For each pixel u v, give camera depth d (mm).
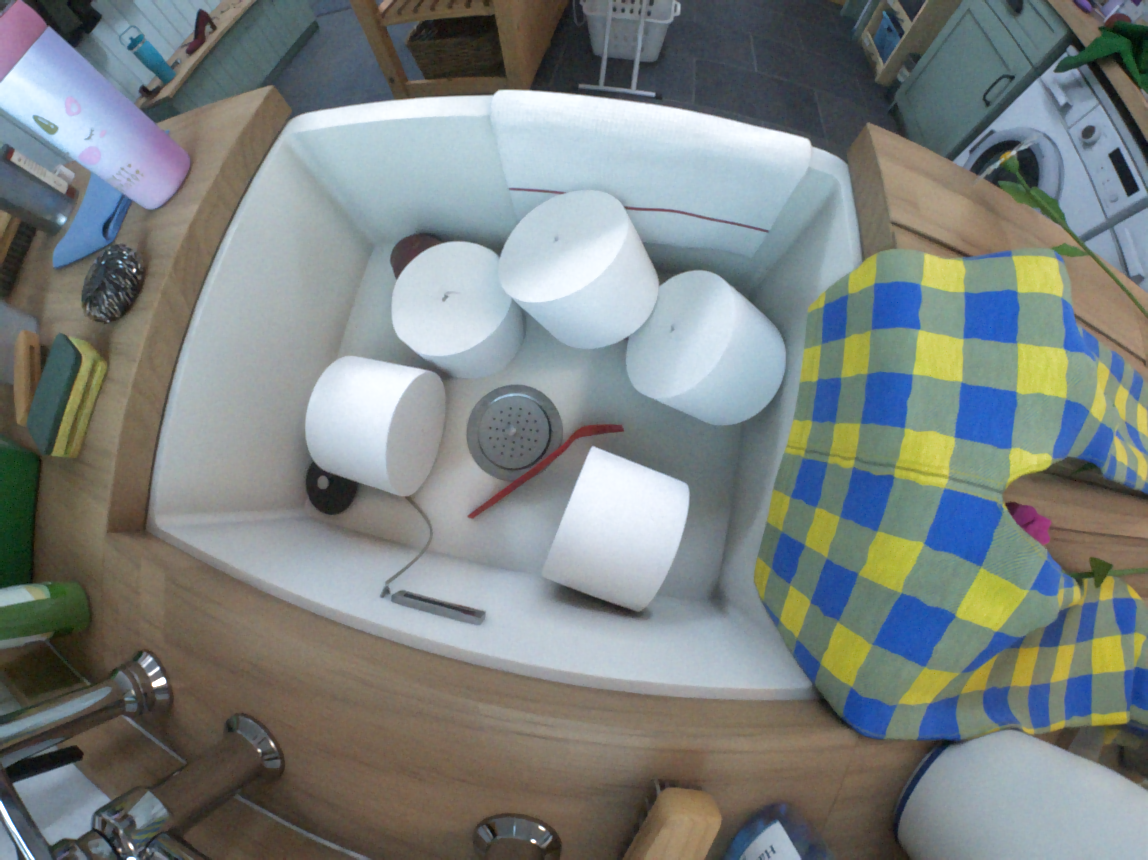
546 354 470
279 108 270
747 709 192
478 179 360
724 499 439
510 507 444
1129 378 170
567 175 336
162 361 233
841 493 230
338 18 1529
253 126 251
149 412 226
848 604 198
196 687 170
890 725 153
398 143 311
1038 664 153
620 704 192
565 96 268
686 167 297
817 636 213
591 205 332
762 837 136
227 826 131
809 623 226
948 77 860
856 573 200
